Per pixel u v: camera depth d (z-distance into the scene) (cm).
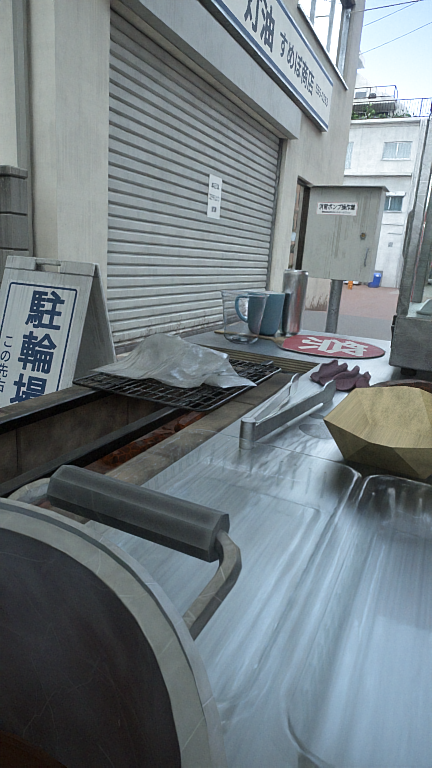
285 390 55.0
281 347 92.3
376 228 229.9
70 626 9.8
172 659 7.1
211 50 411.0
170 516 12.1
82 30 295.2
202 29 393.0
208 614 10.1
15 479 34.7
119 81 347.1
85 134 312.2
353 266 236.6
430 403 51.2
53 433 56.5
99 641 9.2
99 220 338.2
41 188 303.5
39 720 11.0
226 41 431.2
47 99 288.2
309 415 53.2
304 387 65.2
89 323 226.1
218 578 10.7
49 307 210.2
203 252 506.5
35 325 211.7
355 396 51.4
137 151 379.1
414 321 73.1
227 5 425.2
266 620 22.6
